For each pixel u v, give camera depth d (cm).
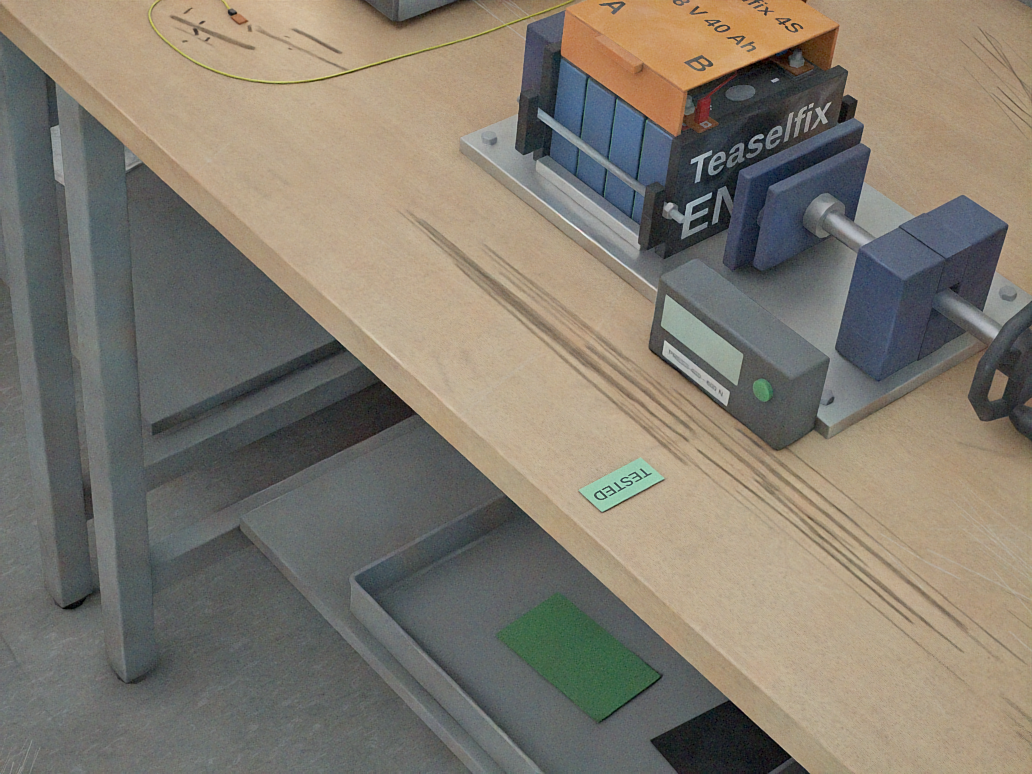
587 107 137.5
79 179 170.4
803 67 138.1
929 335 129.8
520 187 141.9
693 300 125.8
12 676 214.6
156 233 243.5
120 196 173.2
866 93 156.1
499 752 187.1
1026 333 124.2
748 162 136.7
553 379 128.6
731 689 113.3
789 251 135.2
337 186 142.0
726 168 135.3
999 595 117.6
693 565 117.4
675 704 195.2
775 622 114.6
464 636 199.6
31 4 156.3
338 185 142.1
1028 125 154.4
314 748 210.6
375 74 152.8
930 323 128.9
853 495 122.8
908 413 128.8
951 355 131.5
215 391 223.6
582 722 192.7
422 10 157.9
